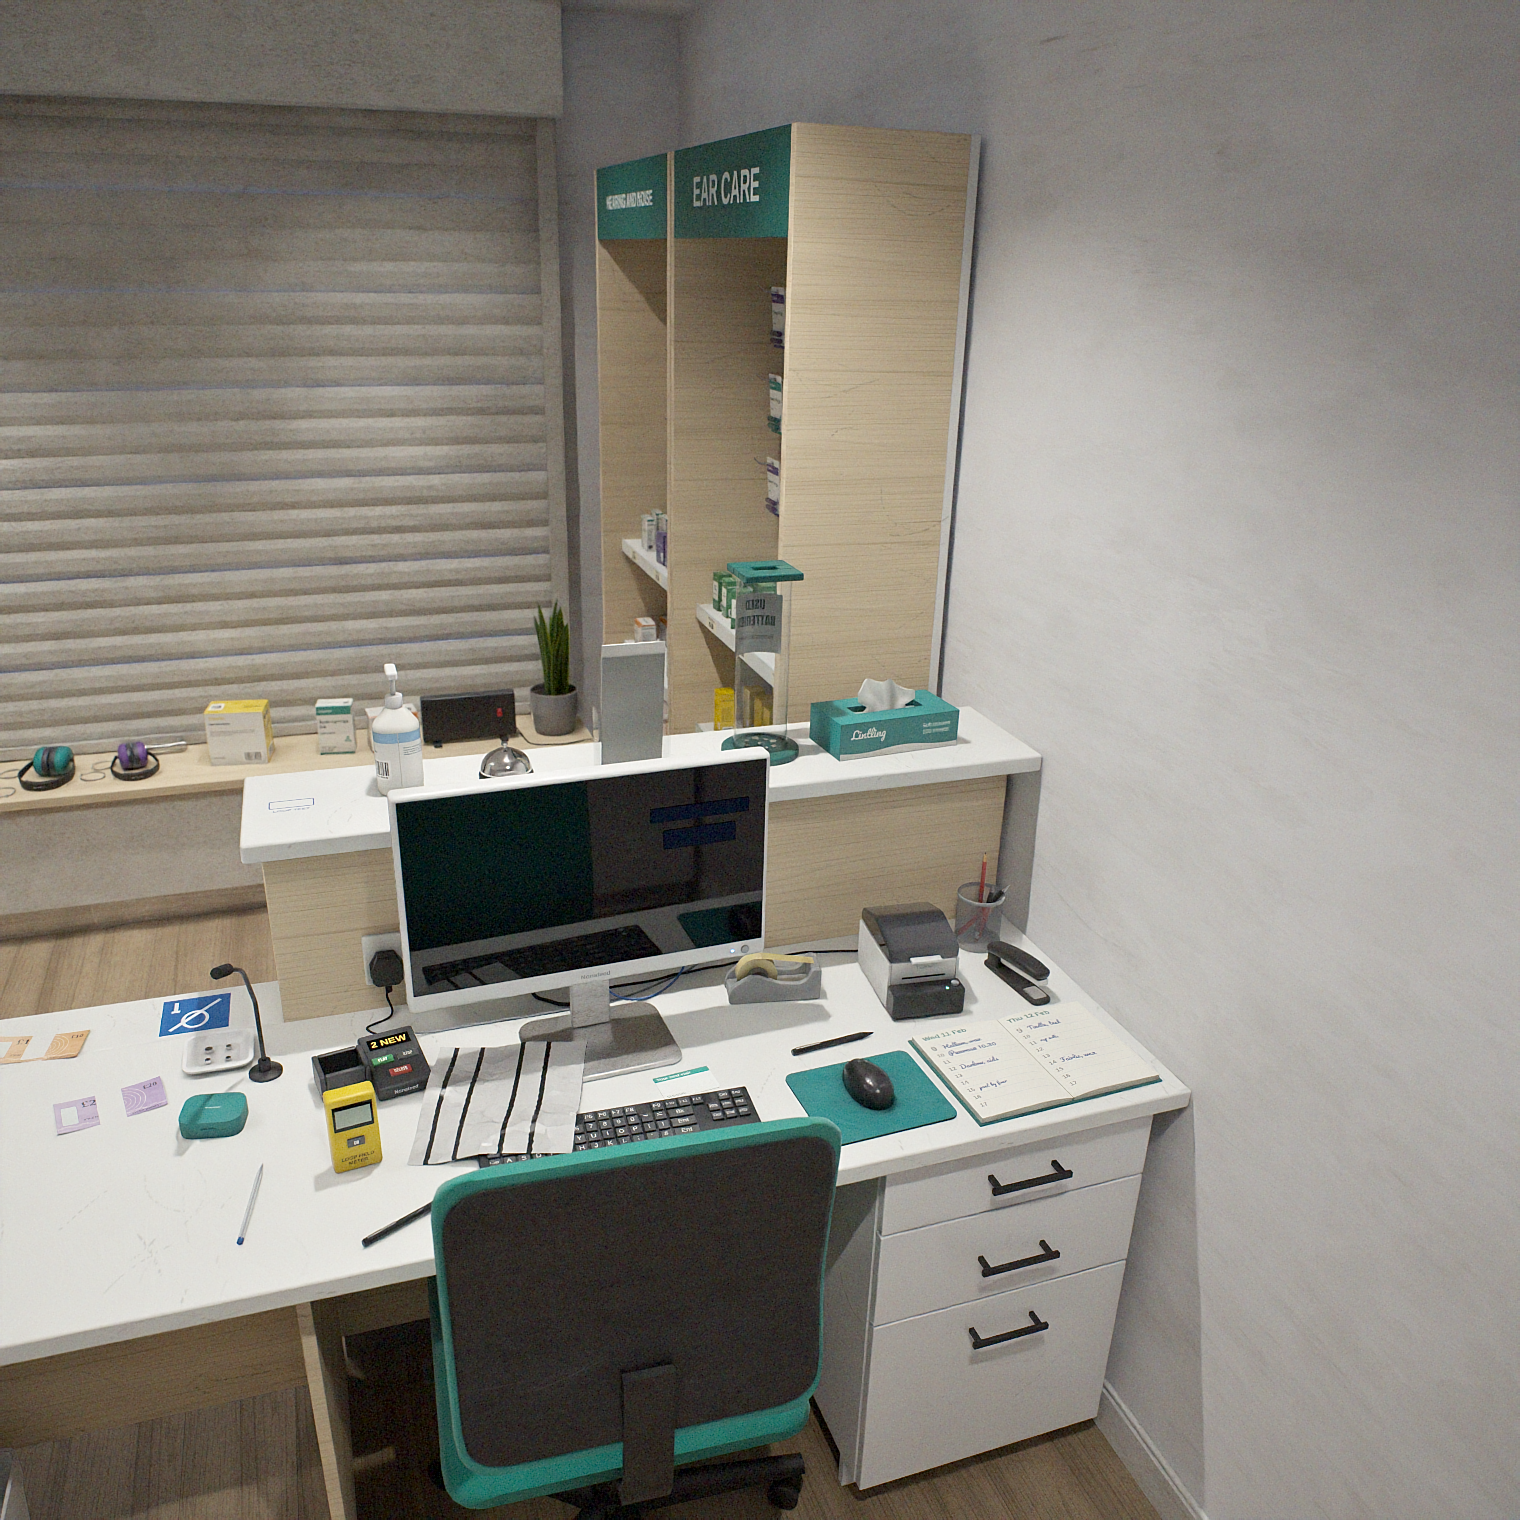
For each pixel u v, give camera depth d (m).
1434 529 1.332
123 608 3.582
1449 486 1.308
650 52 3.557
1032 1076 1.832
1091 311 1.868
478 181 3.517
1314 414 1.475
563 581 3.959
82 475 3.433
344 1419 1.951
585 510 3.985
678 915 1.872
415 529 3.781
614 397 3.460
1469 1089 1.362
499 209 3.553
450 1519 1.960
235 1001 1.979
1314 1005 1.578
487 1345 1.357
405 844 1.673
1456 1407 1.419
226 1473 2.020
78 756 3.654
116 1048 1.854
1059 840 2.109
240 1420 2.115
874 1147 1.697
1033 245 1.993
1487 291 1.239
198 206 3.305
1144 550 1.810
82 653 3.584
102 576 3.540
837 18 2.577
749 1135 1.313
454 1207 1.243
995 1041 1.912
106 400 3.386
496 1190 1.247
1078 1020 1.972
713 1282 1.409
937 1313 1.863
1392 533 1.386
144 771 3.505
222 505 3.574
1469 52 1.224
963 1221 1.807
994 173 2.078
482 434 3.749
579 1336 1.388
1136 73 1.708
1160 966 1.878
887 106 2.411
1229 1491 1.839
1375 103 1.339
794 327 2.091
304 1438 2.087
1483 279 1.241
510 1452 1.407
